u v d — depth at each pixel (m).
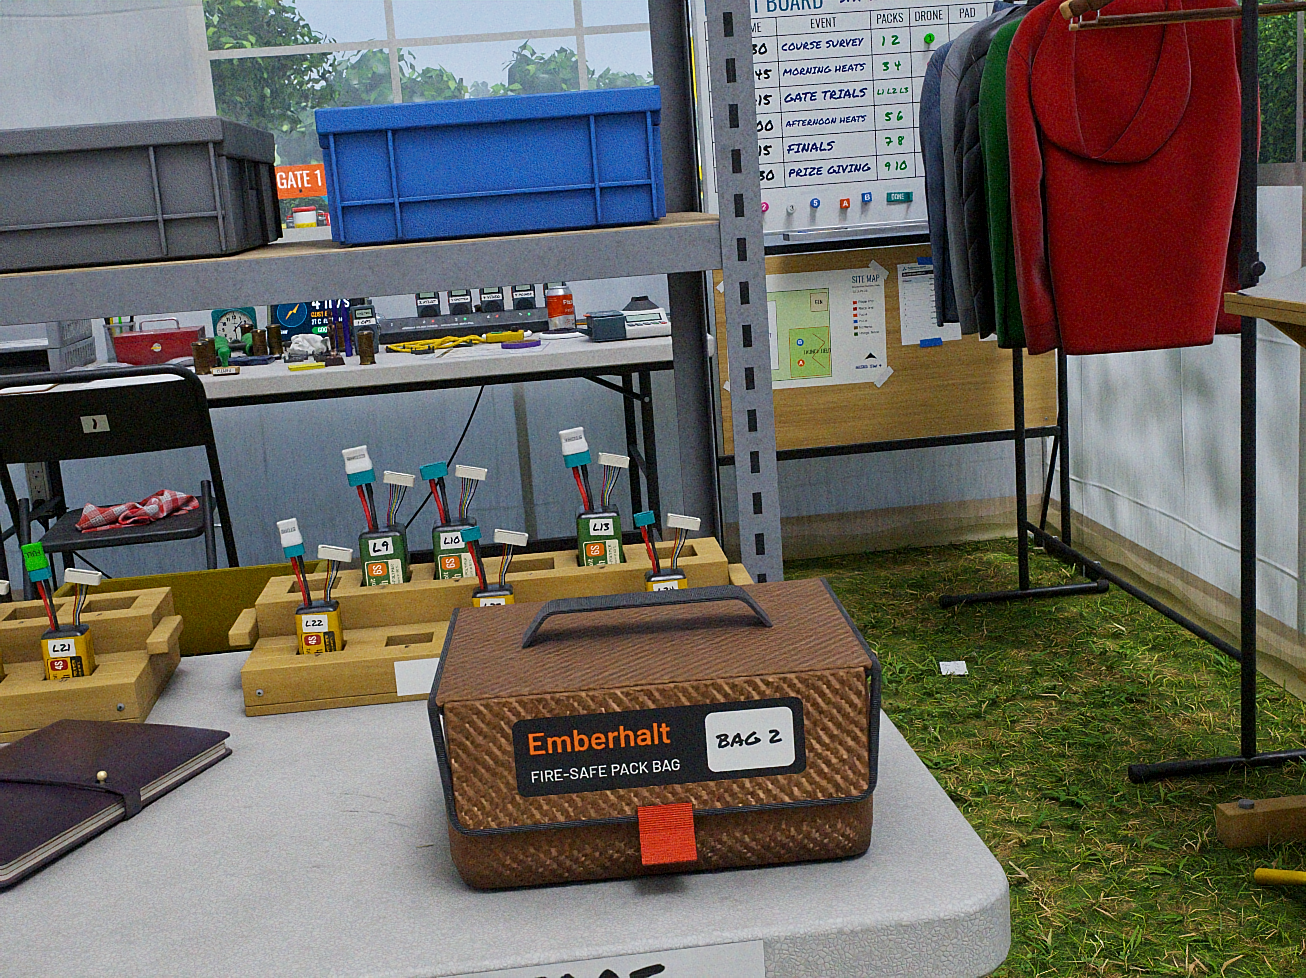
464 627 0.945
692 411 1.885
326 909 0.841
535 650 0.887
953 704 3.279
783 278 4.112
